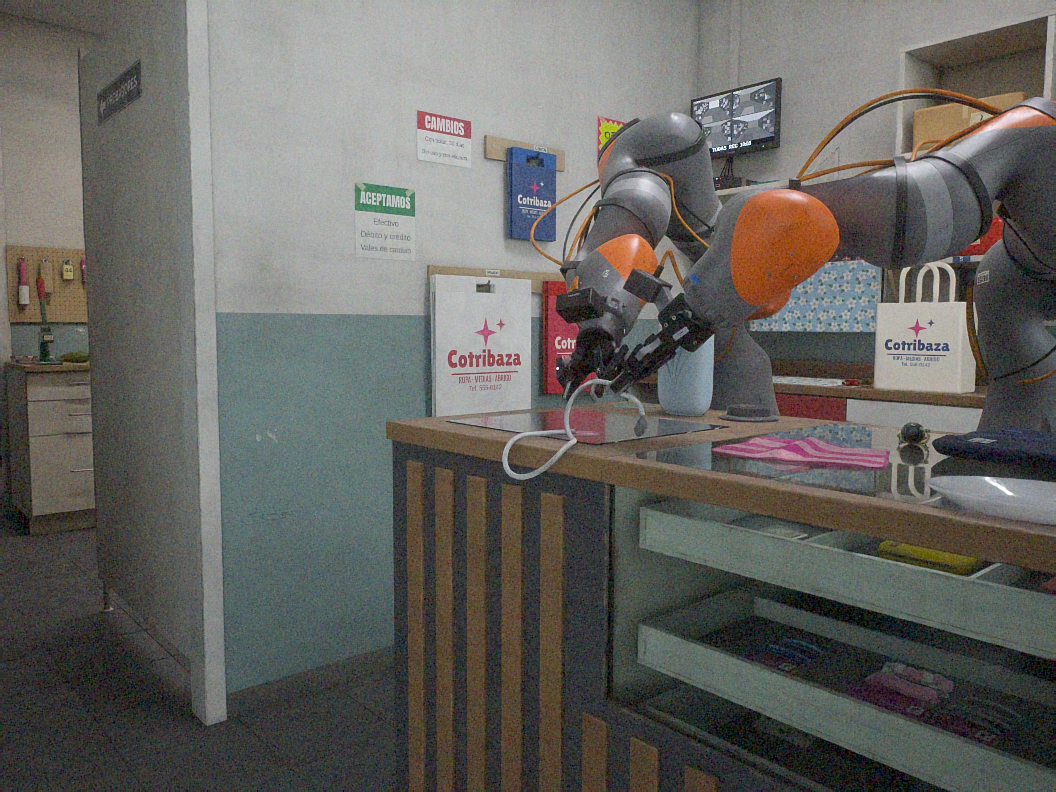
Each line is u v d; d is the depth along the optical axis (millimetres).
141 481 2604
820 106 2996
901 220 1021
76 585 3370
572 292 1311
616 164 1643
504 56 2724
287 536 2318
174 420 2326
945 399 2283
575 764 1100
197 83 2066
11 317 4455
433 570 1337
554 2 2855
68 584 3382
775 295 1070
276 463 2282
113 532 2897
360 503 2469
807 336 3082
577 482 1069
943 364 2320
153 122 2335
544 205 2811
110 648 2715
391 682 2466
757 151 3107
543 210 2810
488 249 2731
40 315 4546
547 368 2883
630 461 994
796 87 3065
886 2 2795
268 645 2301
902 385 2407
